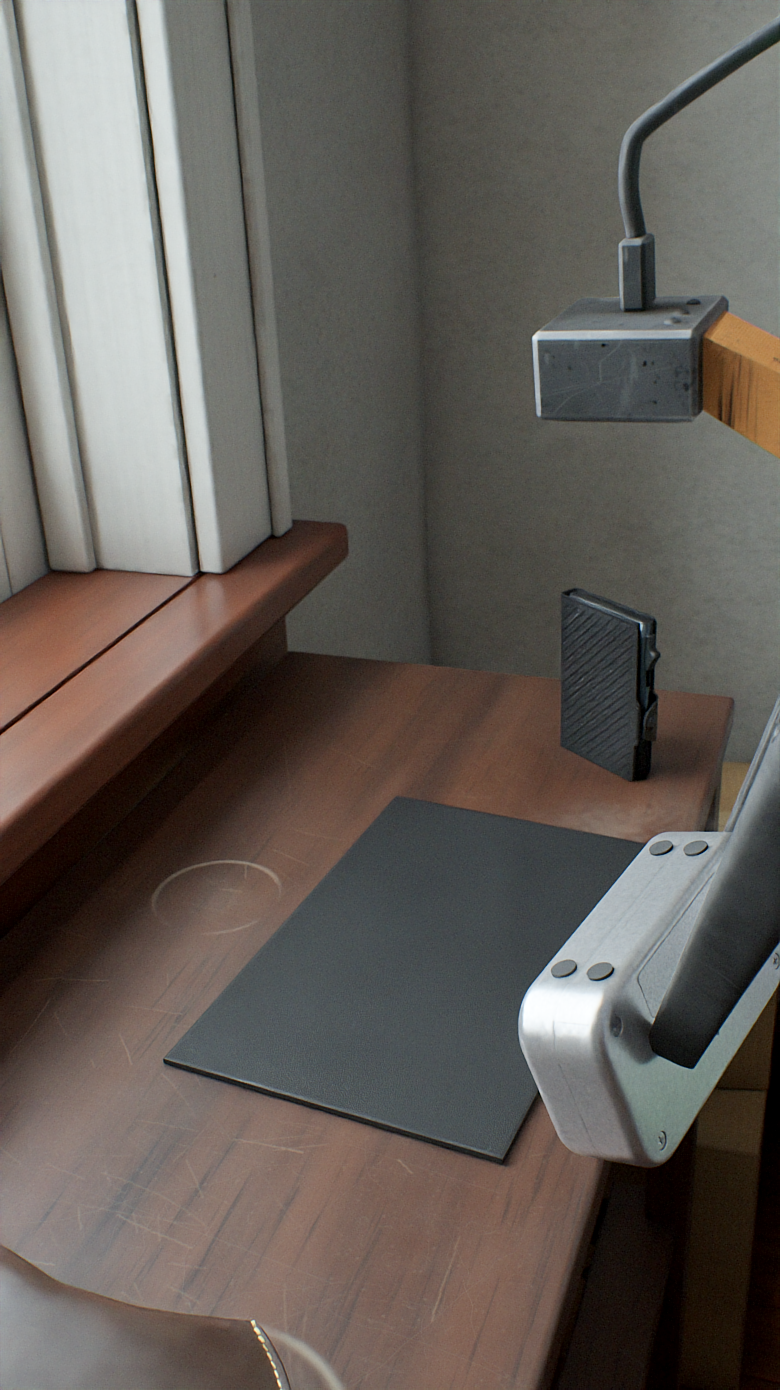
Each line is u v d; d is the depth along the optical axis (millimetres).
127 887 717
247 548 931
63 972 653
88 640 815
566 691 815
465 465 1322
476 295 1248
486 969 636
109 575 913
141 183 797
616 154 1157
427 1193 520
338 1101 562
